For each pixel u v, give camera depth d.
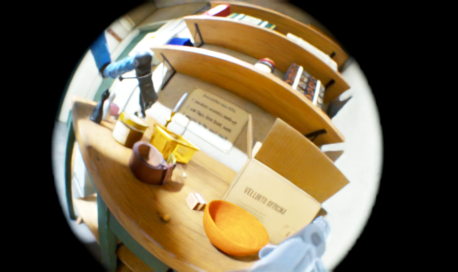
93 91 0.966
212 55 0.358
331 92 0.396
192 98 0.643
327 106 0.519
